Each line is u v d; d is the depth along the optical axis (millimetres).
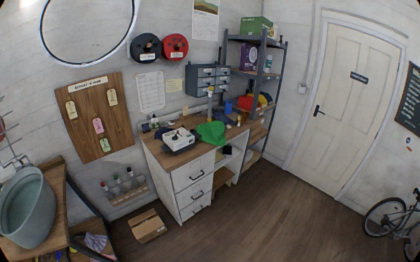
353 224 919
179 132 850
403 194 473
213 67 1099
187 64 1070
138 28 689
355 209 1069
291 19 1169
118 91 771
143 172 1182
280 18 1255
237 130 1082
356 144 1048
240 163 1495
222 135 1001
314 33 1058
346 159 1174
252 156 1937
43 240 179
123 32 639
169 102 1107
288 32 1270
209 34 1069
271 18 1333
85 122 675
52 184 448
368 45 654
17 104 281
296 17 1115
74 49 474
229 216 1302
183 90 1153
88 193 822
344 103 1080
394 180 626
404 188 476
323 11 851
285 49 1247
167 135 812
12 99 242
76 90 569
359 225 868
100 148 806
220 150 1414
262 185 1672
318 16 930
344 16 708
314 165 1534
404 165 517
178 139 786
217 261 881
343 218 1047
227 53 1311
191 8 847
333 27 869
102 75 657
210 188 1188
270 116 1861
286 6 1128
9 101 224
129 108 889
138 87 874
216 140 905
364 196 978
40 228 190
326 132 1332
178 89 1112
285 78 1527
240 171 1615
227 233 1132
